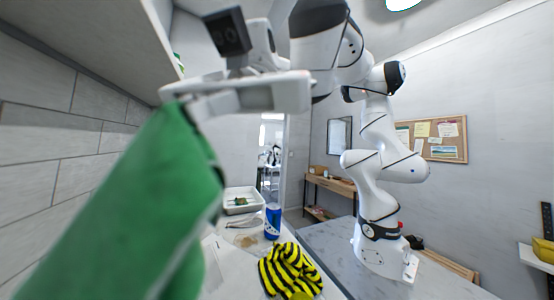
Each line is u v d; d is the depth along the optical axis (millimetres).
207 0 750
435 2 960
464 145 1060
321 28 196
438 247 1135
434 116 1230
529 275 815
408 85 1419
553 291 752
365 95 506
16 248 218
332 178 1959
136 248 64
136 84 386
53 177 260
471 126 1049
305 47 215
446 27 1140
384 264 391
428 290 354
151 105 637
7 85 190
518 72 905
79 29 192
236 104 130
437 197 1167
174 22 792
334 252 462
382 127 461
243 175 966
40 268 72
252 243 454
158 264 62
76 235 71
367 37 1295
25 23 188
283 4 743
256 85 119
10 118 196
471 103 1059
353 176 475
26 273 235
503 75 952
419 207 1258
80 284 64
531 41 877
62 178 276
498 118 953
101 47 229
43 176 244
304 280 316
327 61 222
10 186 204
